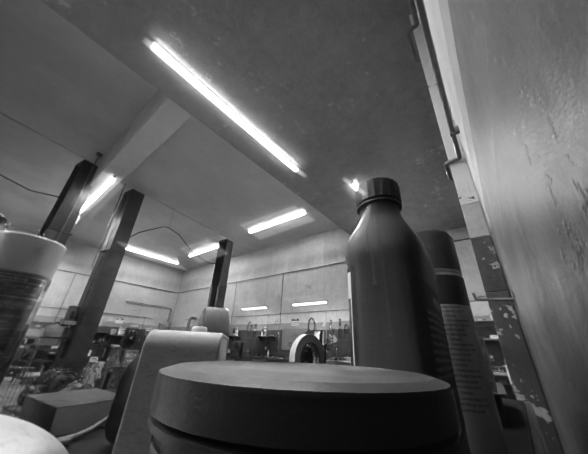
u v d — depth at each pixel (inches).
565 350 13.09
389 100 121.05
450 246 11.51
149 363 5.74
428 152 150.98
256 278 387.35
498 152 14.84
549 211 8.62
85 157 221.10
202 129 186.91
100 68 148.83
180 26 96.75
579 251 7.08
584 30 4.14
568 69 4.95
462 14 14.03
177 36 99.86
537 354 29.16
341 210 217.33
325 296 302.21
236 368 4.72
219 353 6.68
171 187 257.74
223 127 140.15
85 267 417.56
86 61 145.67
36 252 10.71
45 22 129.31
